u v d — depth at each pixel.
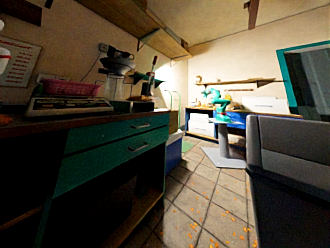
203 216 0.619
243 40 2.249
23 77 0.681
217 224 0.582
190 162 1.152
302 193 0.264
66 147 0.327
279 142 0.359
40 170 0.419
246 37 2.226
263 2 1.636
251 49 2.123
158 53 1.926
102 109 0.457
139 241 0.501
